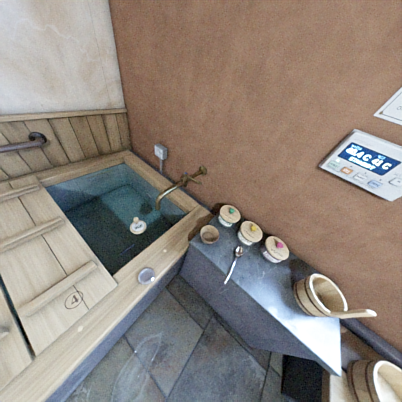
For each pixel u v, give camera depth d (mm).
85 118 881
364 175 426
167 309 950
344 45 352
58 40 650
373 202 459
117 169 1166
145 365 768
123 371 739
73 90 779
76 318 470
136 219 838
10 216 637
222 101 595
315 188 540
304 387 725
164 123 864
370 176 420
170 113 797
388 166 389
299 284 589
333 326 549
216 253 646
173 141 892
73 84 766
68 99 784
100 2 679
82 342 447
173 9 542
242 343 917
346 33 343
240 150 650
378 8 305
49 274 531
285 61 427
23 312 431
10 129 683
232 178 753
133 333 838
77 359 423
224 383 786
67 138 869
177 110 758
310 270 696
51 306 476
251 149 617
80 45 707
